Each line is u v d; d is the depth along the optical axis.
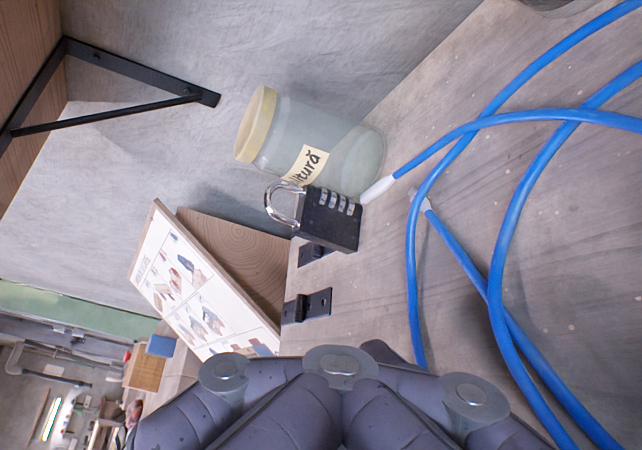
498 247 0.196
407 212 0.287
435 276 0.241
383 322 0.273
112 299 1.476
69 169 0.630
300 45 0.347
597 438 0.136
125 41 0.379
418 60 0.339
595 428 0.138
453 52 0.298
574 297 0.164
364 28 0.322
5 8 0.265
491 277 0.192
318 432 0.109
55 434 6.104
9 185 0.379
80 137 0.542
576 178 0.179
